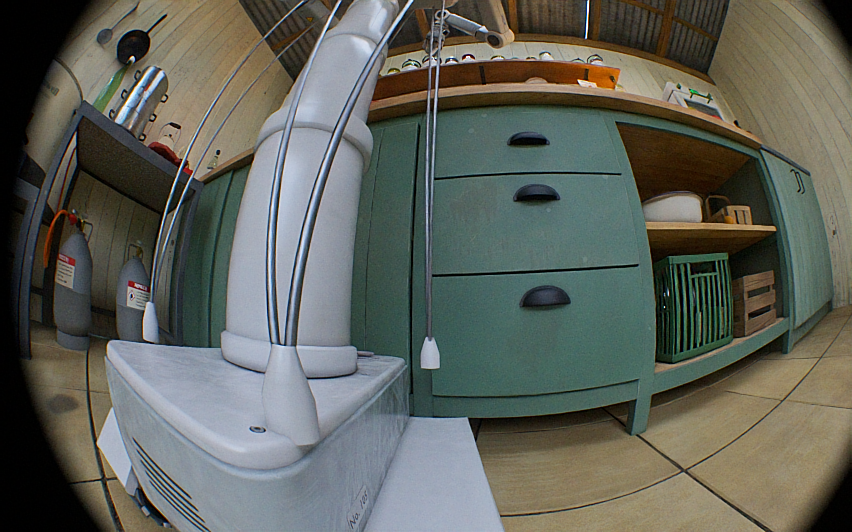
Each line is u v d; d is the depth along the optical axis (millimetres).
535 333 538
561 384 503
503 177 625
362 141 310
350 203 300
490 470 428
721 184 878
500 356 539
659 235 628
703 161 759
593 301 531
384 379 286
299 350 212
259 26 1131
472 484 203
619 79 1307
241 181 813
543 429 640
